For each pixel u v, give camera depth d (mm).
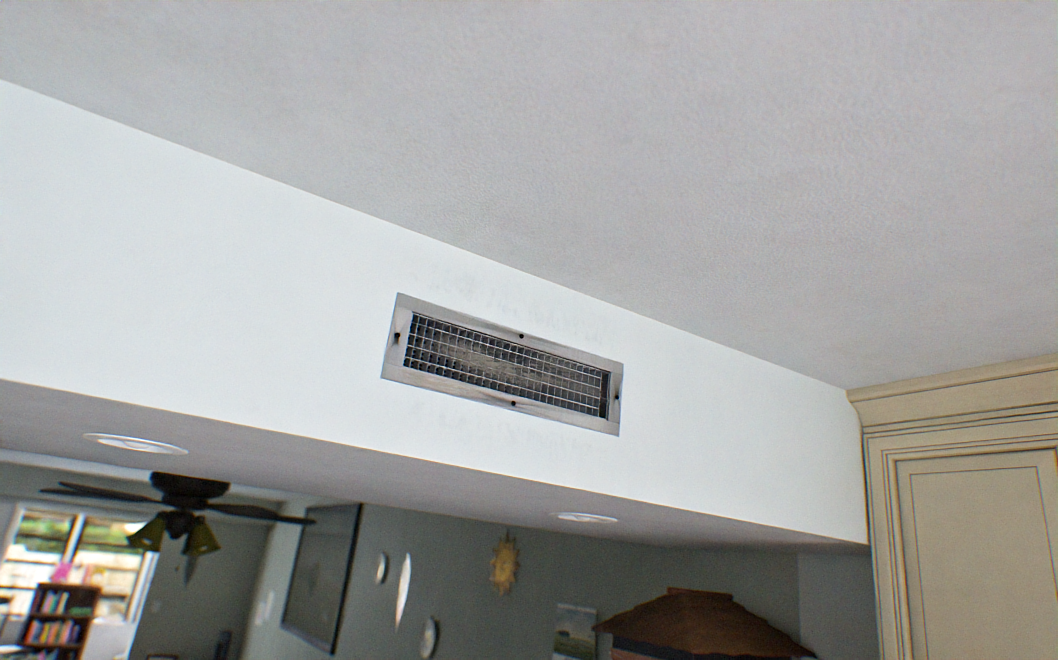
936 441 1432
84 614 8652
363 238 1009
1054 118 680
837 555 1891
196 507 3041
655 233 985
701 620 1770
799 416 1478
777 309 1197
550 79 703
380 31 664
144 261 837
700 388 1328
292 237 949
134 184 853
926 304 1115
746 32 617
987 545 1298
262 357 885
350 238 997
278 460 1172
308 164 907
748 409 1391
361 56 700
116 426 987
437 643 3704
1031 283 1010
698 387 1326
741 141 766
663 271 1101
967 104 674
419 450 973
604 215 952
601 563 2733
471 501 1523
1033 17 570
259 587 7548
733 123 738
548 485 1107
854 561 1845
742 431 1364
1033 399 1306
